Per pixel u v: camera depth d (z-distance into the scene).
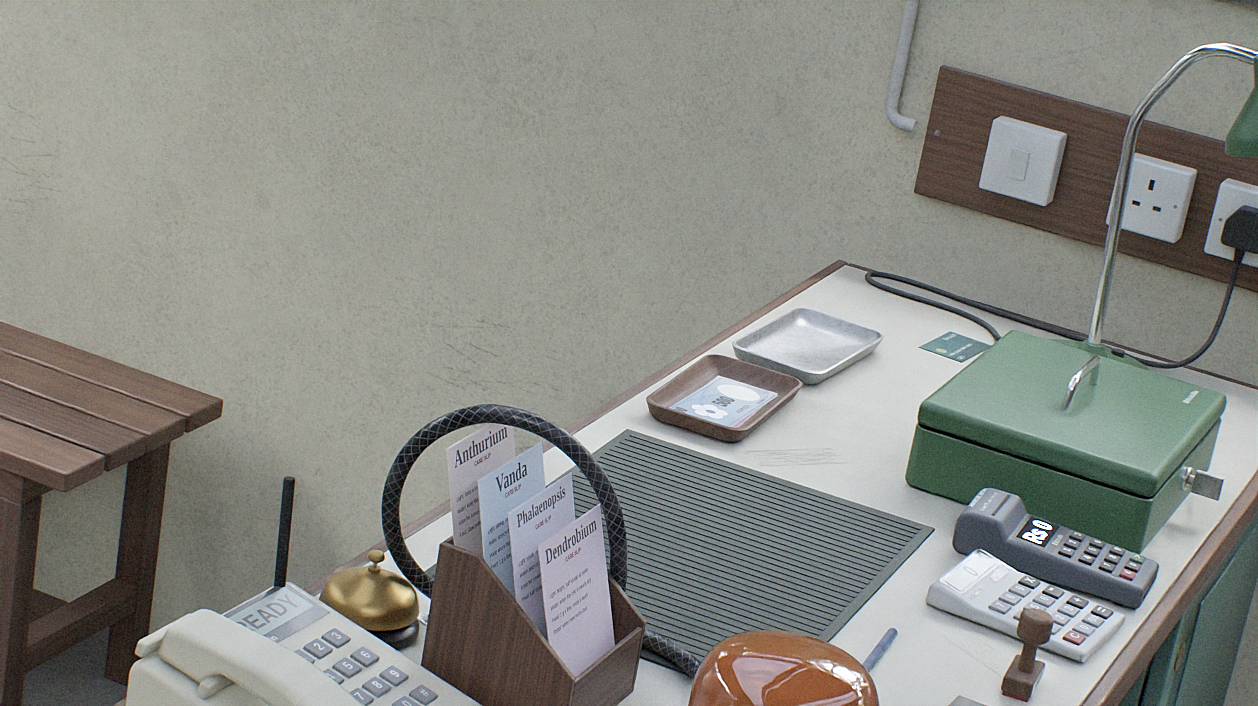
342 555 3.804
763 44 3.347
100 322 3.879
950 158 3.268
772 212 3.398
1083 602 2.386
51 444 3.469
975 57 3.238
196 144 3.734
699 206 3.439
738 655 1.734
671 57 3.403
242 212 3.731
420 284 3.640
